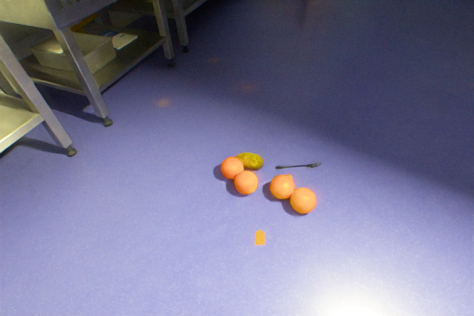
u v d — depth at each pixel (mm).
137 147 1077
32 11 826
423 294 667
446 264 713
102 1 955
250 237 793
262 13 1969
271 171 958
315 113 1165
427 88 1246
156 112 1227
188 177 959
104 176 982
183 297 691
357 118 1129
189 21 1936
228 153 1029
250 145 1052
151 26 1909
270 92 1288
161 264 752
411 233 776
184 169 985
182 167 993
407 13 1836
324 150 1014
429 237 765
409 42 1556
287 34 1710
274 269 727
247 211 853
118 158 1040
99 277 736
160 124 1167
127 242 802
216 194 903
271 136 1081
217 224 827
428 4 1925
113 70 1160
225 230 812
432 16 1782
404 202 846
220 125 1143
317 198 872
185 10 1478
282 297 679
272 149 1032
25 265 769
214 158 1015
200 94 1306
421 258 727
